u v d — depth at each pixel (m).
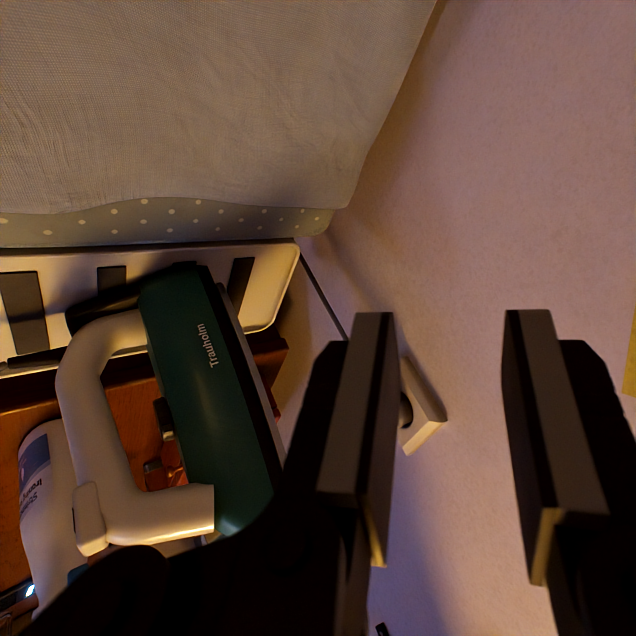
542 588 0.402
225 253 0.459
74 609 0.051
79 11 0.260
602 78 0.303
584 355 0.074
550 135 0.334
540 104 0.337
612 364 0.321
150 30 0.275
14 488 0.627
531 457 0.059
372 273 0.532
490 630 0.462
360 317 0.082
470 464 0.447
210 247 0.433
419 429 0.480
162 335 0.403
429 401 0.471
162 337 0.402
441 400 0.467
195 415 0.377
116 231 0.367
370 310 0.546
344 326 0.600
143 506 0.343
